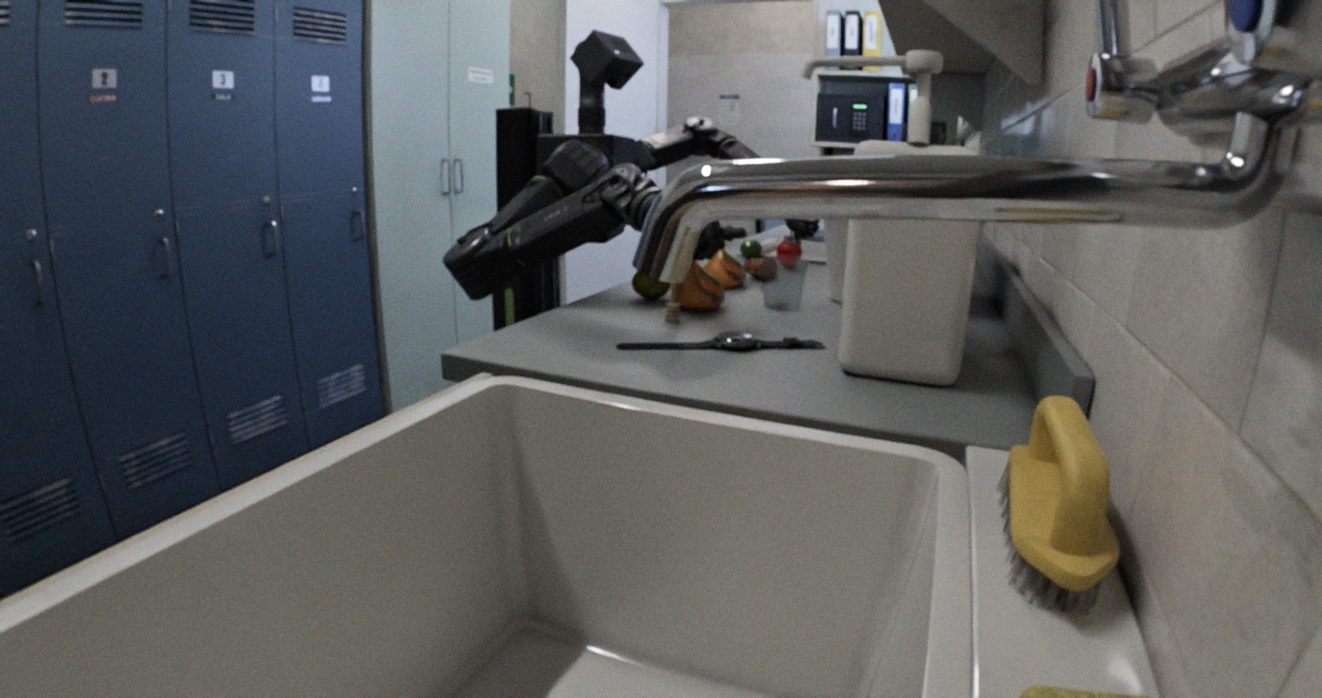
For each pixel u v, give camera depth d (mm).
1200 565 222
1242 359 215
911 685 286
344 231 2153
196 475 1695
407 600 523
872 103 3073
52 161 1191
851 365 655
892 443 501
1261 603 165
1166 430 292
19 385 1177
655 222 225
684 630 596
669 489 575
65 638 256
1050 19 704
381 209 2301
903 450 488
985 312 971
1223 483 217
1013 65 781
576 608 648
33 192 1159
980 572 328
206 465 1727
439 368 2729
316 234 2040
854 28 2991
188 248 1605
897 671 360
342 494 457
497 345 754
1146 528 295
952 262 586
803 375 665
